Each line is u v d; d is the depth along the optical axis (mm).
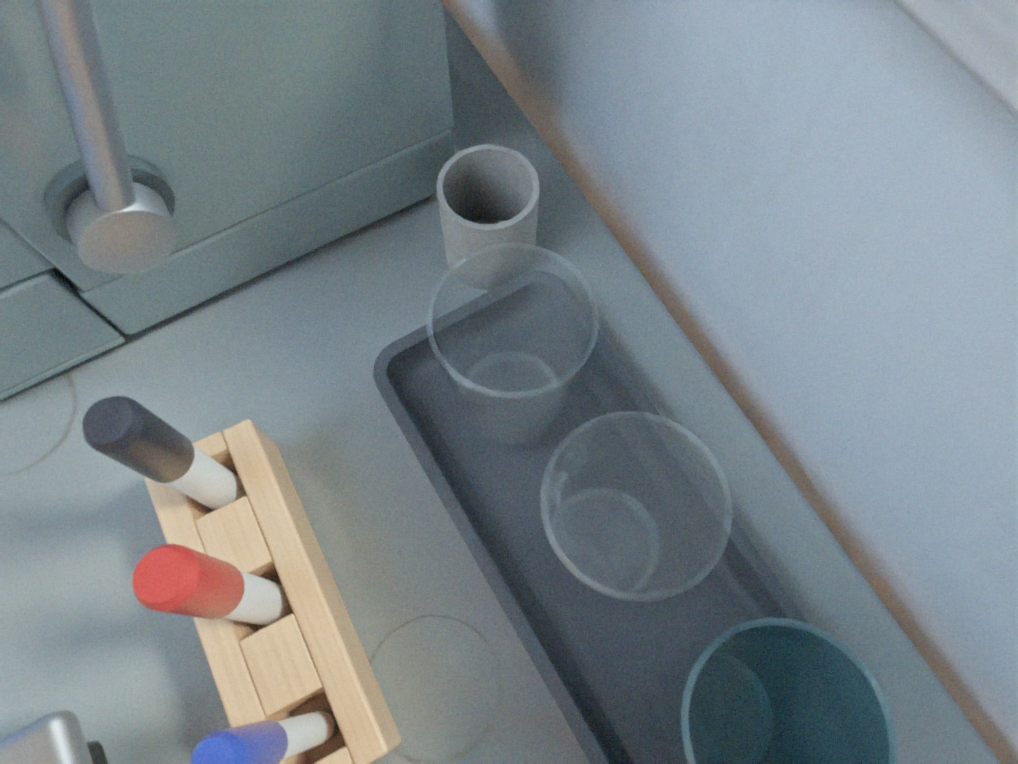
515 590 331
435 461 342
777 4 263
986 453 276
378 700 306
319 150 336
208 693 324
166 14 246
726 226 360
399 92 331
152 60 257
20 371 357
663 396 377
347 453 365
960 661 358
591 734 298
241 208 341
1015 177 213
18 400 376
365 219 397
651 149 390
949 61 214
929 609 361
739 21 284
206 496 303
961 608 337
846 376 331
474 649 331
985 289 241
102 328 362
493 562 324
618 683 322
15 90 241
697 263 404
